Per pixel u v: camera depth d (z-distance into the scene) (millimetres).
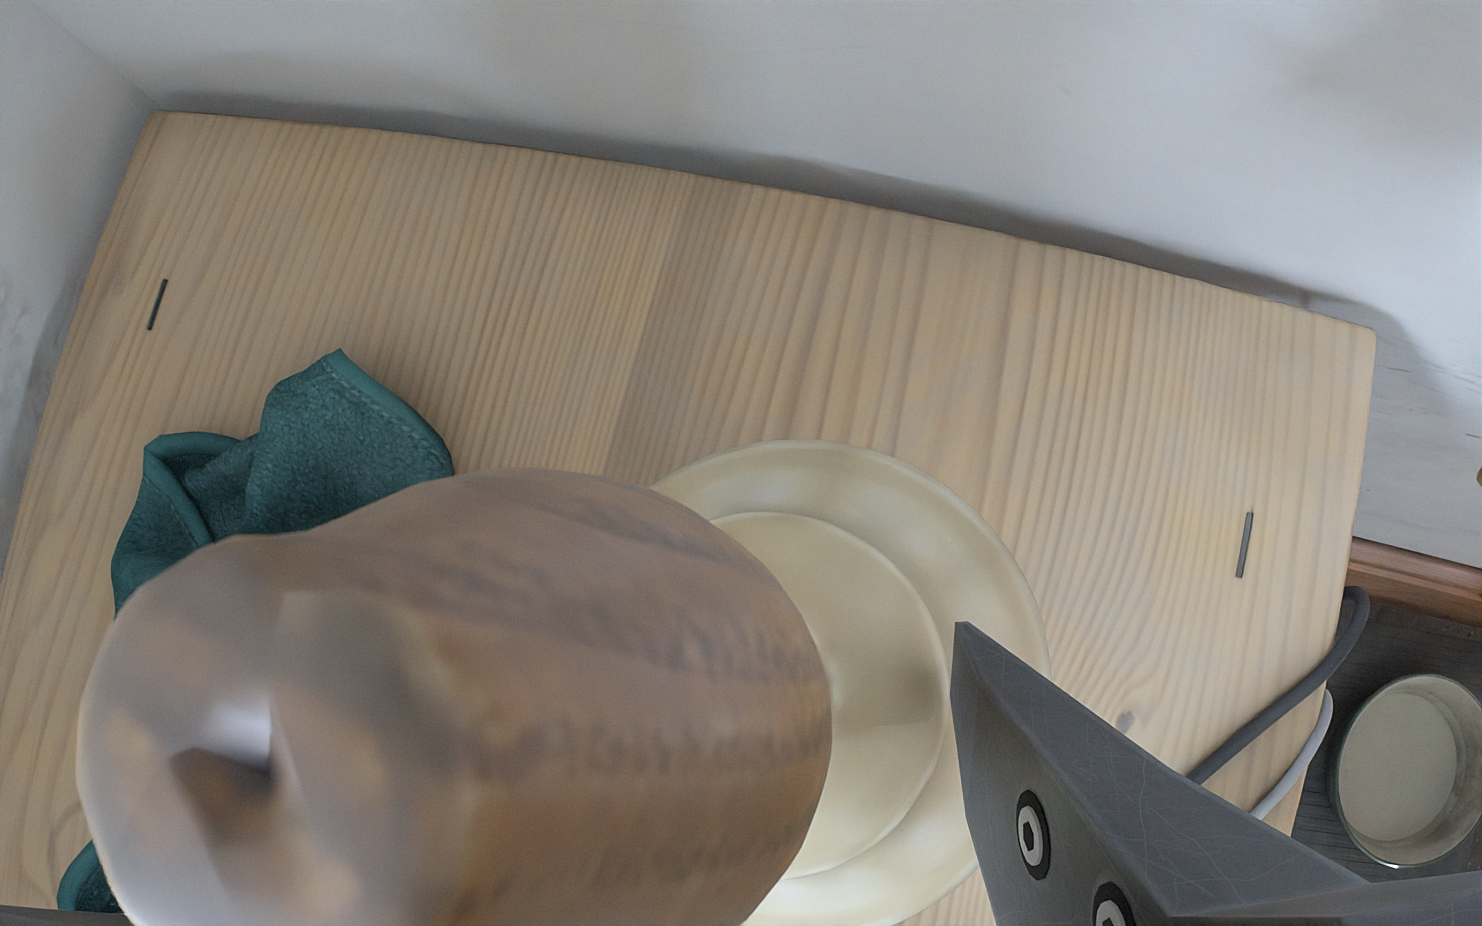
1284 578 377
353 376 390
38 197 444
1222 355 393
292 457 393
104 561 439
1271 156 321
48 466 452
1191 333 396
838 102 375
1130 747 92
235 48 427
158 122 475
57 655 435
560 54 385
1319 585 375
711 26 343
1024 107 343
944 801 154
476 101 442
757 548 131
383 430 396
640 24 351
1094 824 81
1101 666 381
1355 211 335
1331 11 240
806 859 125
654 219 430
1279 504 381
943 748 132
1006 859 103
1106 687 380
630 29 356
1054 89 326
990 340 405
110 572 438
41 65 419
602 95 413
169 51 440
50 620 439
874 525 161
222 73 457
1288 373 389
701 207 428
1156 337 398
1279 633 374
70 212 469
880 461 181
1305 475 382
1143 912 73
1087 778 88
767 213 425
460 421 427
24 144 425
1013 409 400
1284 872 72
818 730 52
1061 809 88
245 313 448
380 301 440
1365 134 288
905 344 409
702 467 183
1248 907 66
